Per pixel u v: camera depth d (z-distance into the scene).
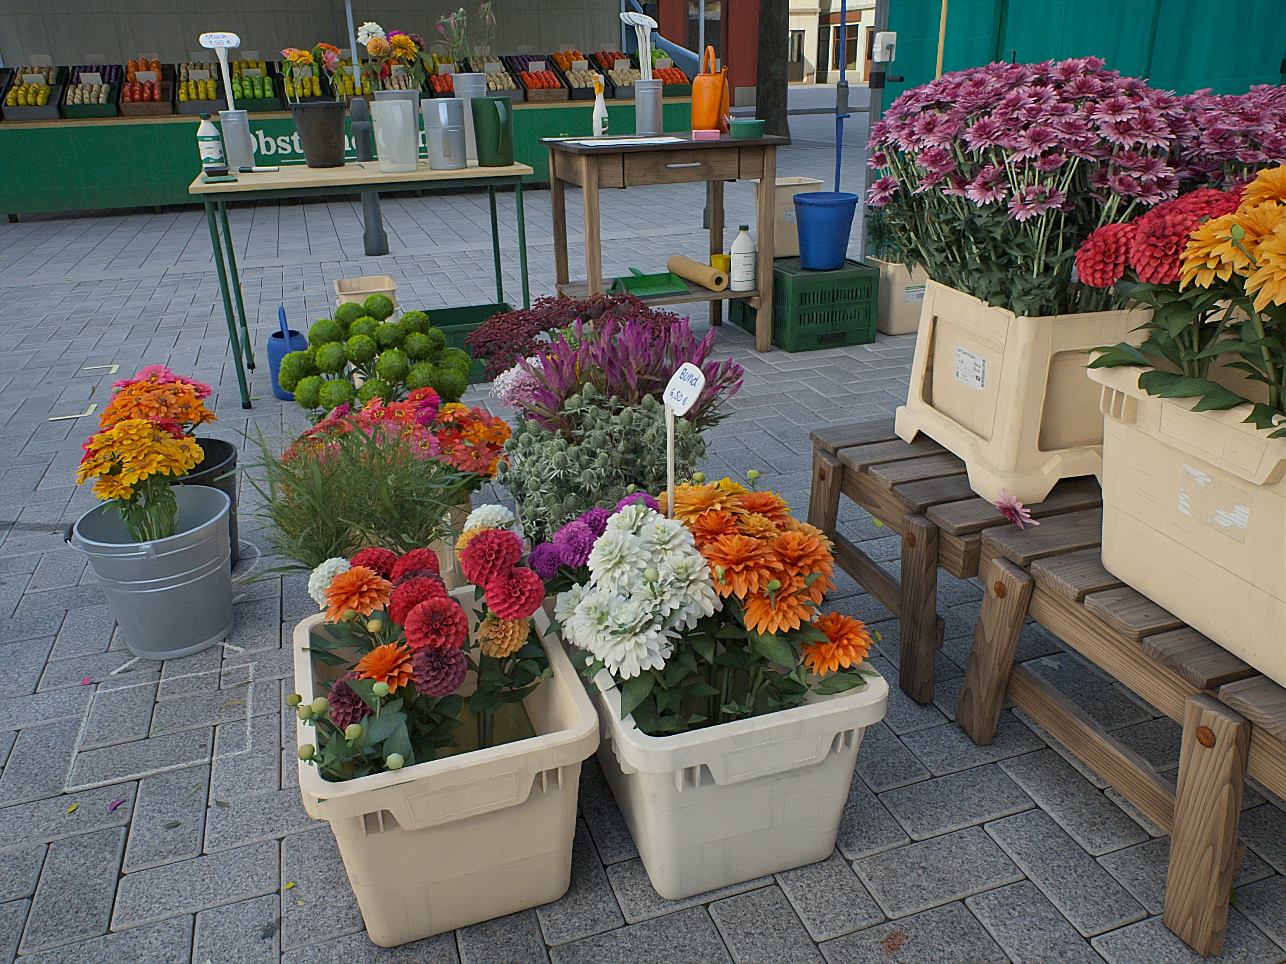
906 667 1.723
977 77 1.494
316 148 3.473
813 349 3.842
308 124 3.433
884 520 1.781
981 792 1.508
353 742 1.230
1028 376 1.555
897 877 1.355
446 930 1.280
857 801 1.496
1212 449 1.128
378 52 3.401
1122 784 1.342
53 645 1.980
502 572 1.301
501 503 2.563
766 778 1.262
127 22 9.757
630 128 9.205
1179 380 1.168
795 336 3.795
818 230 3.724
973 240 1.554
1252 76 5.117
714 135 3.455
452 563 1.606
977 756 1.585
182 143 8.087
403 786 1.121
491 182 3.322
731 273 3.747
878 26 4.312
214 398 3.464
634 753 1.172
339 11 10.306
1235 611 1.176
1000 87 1.482
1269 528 1.101
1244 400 1.083
